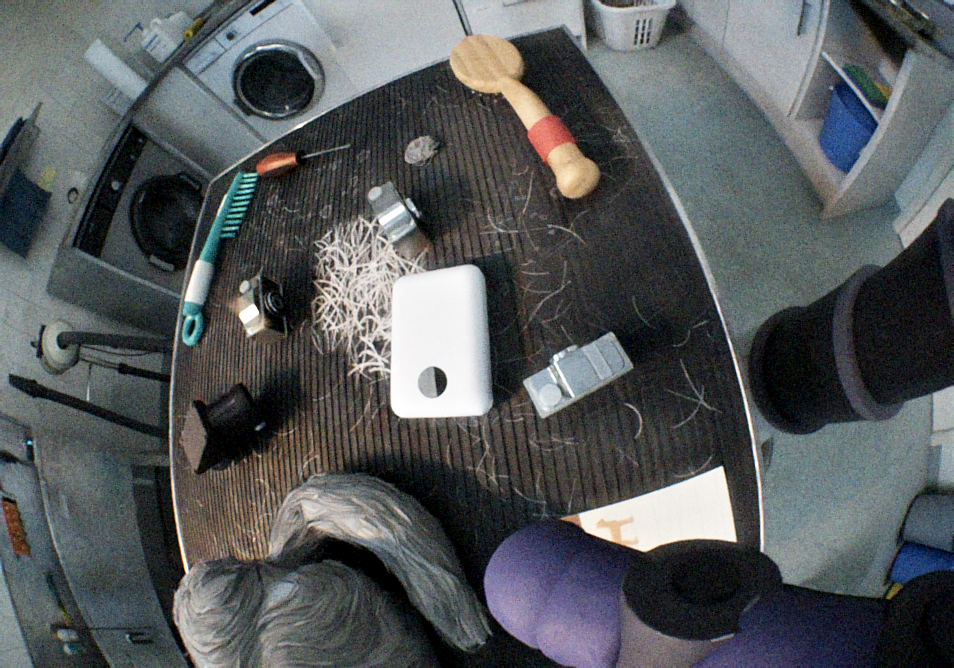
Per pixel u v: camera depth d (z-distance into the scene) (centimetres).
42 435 39.2
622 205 21.9
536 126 21.9
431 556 16.0
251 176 37.2
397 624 13.6
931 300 5.6
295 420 24.7
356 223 28.7
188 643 8.1
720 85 104.4
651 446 17.1
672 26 121.9
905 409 44.6
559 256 22.3
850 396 14.8
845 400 15.7
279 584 13.1
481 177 26.1
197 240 38.5
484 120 28.1
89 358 81.3
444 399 19.3
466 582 16.3
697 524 14.6
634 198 21.7
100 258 80.4
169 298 112.2
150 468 116.9
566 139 21.2
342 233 28.9
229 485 25.0
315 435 23.8
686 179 98.6
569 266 21.8
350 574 15.3
